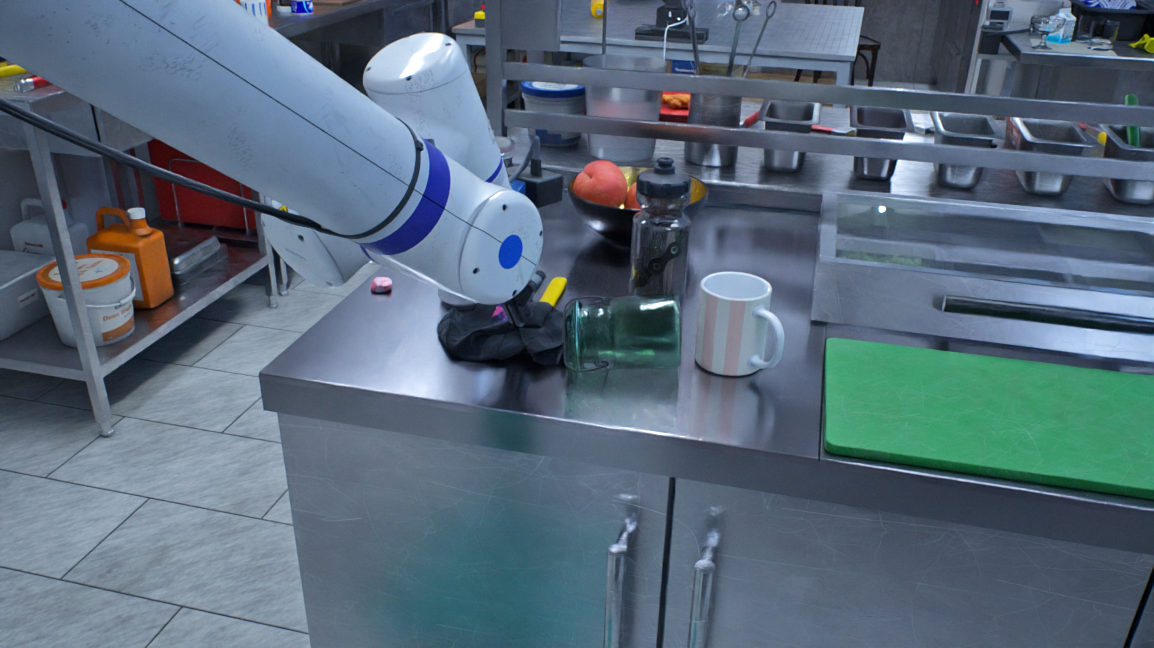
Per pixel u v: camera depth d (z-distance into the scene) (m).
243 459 2.427
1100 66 3.146
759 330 1.087
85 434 2.517
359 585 1.221
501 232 0.771
